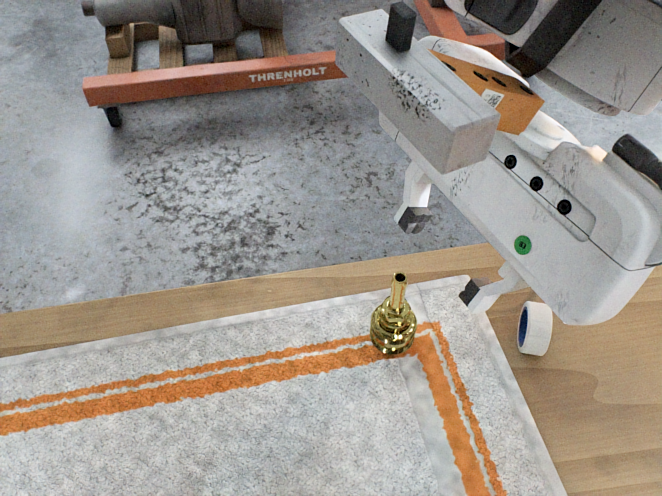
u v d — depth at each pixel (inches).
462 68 11.28
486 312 18.85
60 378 17.38
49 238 67.05
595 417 16.72
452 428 16.40
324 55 76.71
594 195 12.26
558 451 16.14
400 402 16.87
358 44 10.92
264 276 19.76
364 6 96.36
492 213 14.09
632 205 11.74
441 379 17.29
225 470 15.74
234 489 15.44
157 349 17.95
